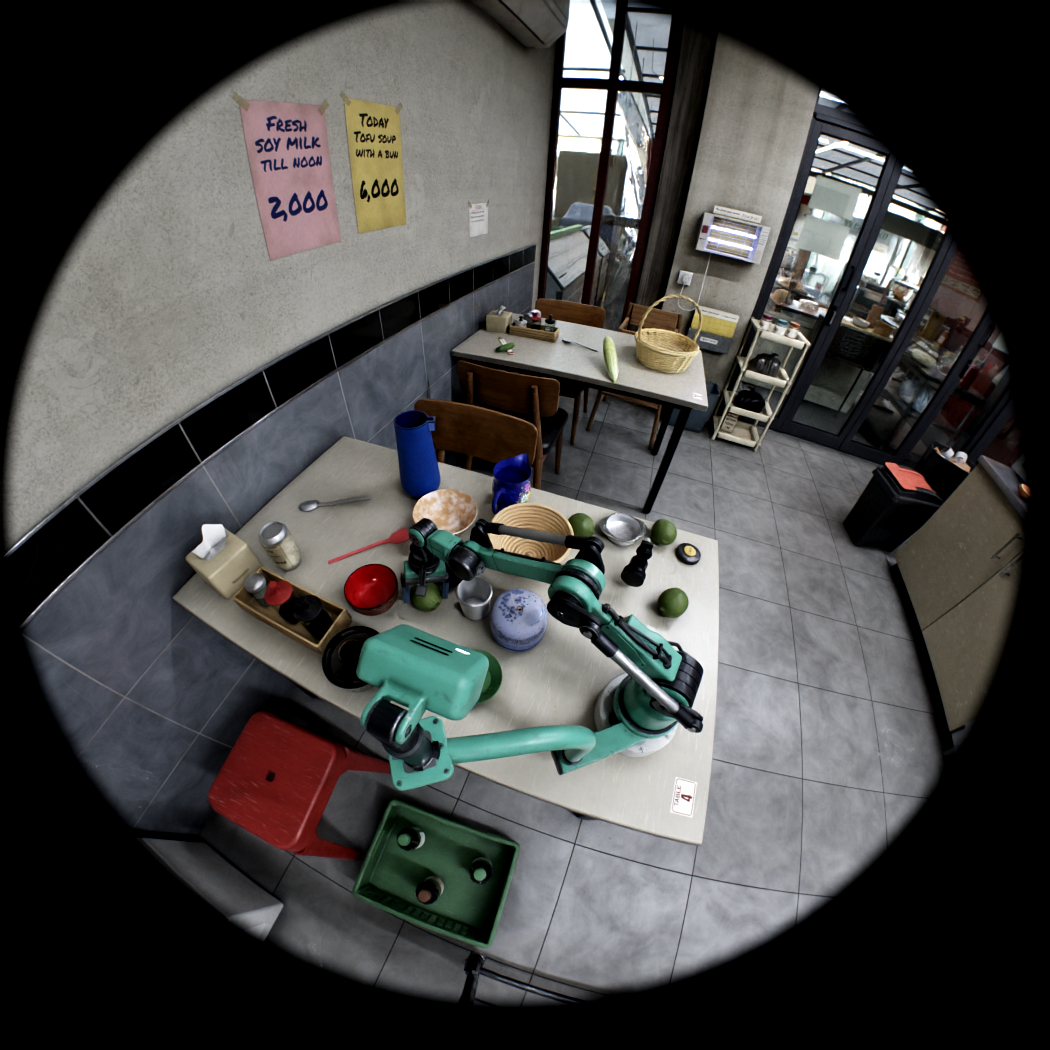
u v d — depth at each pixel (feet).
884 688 4.223
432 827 3.222
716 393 8.233
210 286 2.103
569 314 7.535
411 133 3.250
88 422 1.617
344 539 2.929
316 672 2.142
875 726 3.846
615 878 2.922
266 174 2.112
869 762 3.519
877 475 5.726
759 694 4.324
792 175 5.179
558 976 2.261
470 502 3.047
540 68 5.104
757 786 3.503
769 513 6.849
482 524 1.963
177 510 2.334
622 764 1.859
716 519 6.666
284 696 3.969
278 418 3.059
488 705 2.087
